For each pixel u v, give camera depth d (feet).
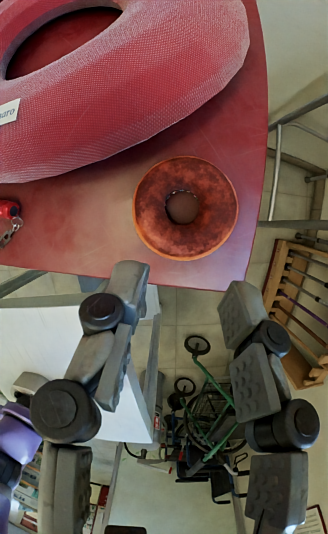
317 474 1.229
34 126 0.263
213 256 0.560
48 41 0.291
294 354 2.784
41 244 0.579
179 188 0.429
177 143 0.454
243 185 0.481
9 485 0.373
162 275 0.592
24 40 0.243
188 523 2.071
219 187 0.390
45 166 0.347
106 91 0.242
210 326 3.914
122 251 0.572
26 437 0.656
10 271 3.778
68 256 0.588
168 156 0.469
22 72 0.341
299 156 2.293
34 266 0.610
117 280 0.182
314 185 2.723
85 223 0.548
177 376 4.521
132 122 0.300
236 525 1.799
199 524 2.014
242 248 0.545
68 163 0.362
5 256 0.604
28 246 0.584
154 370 2.016
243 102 0.387
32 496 3.402
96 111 0.268
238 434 2.537
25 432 0.672
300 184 2.762
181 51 0.202
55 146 0.307
